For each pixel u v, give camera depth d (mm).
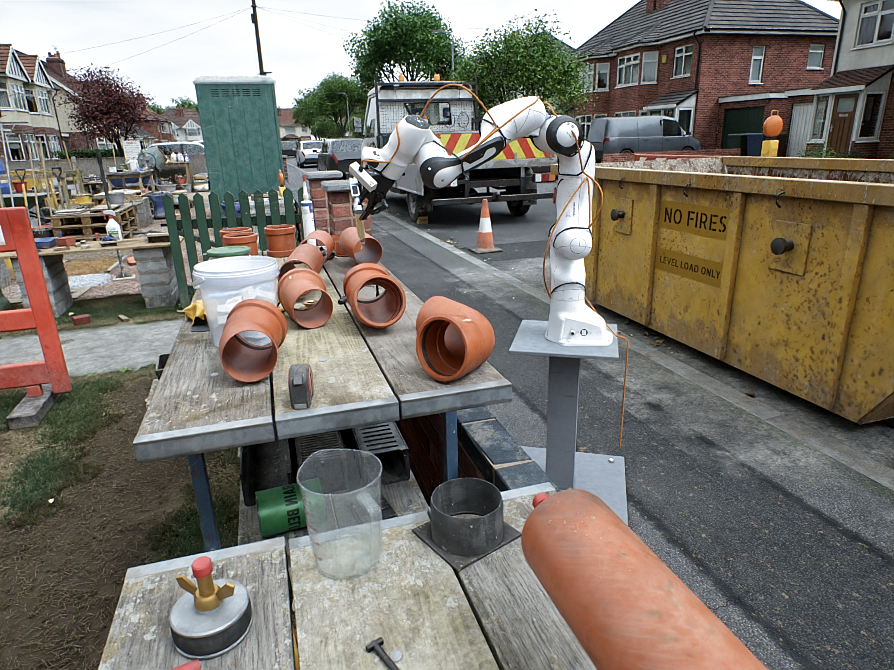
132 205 8758
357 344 1376
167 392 1140
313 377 1190
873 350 2275
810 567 1714
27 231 2691
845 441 2392
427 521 921
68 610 1650
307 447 1566
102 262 6538
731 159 4844
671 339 3637
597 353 1814
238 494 2157
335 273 2134
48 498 2156
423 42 31806
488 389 1115
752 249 2785
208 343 1417
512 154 8153
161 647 704
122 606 770
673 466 2254
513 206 9677
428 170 1621
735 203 2806
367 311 1583
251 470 1595
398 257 6491
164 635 722
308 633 717
